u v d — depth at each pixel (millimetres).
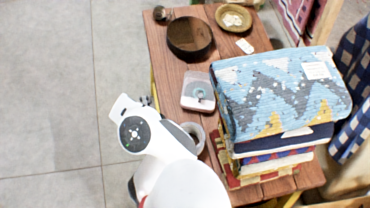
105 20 2424
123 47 2302
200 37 1590
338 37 2523
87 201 1739
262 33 1710
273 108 973
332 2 1079
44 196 1729
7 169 1784
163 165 769
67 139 1915
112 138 1943
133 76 2181
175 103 1453
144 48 2310
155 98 1968
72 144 1901
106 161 1867
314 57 1096
